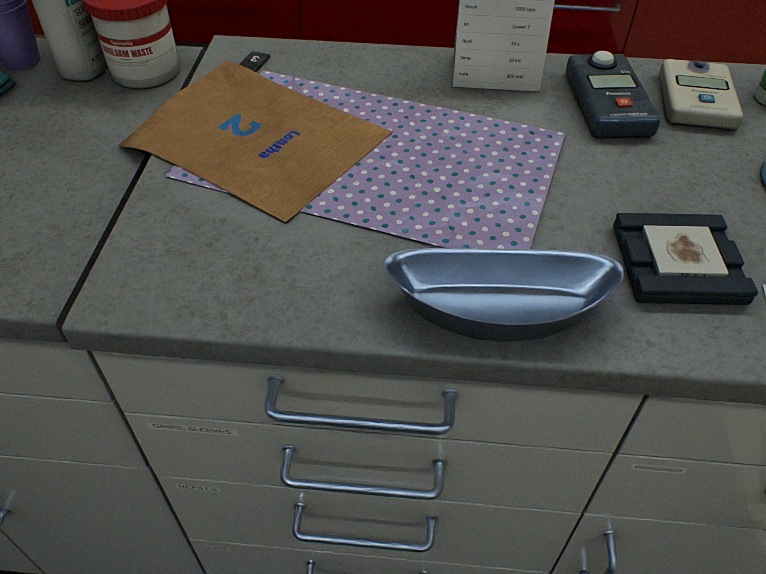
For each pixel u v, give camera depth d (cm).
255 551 94.9
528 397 60.8
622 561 86.1
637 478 69.9
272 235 64.1
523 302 58.5
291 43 88.5
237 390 64.3
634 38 225.1
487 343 55.7
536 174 70.4
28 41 85.3
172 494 83.2
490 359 54.7
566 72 83.0
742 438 62.6
